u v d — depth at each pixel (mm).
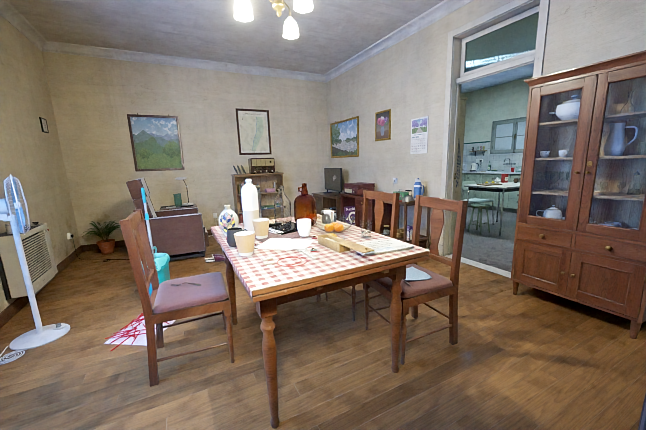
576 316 2195
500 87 6793
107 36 3714
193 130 4812
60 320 2378
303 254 1448
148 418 1419
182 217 3672
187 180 4888
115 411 1466
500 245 4024
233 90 5000
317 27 3650
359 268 1263
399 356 1810
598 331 2001
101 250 4161
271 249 1551
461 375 1635
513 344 1891
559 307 2336
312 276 1163
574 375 1609
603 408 1394
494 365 1706
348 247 1378
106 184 4385
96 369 1780
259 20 3427
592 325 2073
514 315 2237
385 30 3794
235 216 1862
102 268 3601
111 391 1599
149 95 4460
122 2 2968
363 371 1691
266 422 1376
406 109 3931
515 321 2155
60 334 2143
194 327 2211
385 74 4218
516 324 2116
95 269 3573
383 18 3473
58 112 4010
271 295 1089
